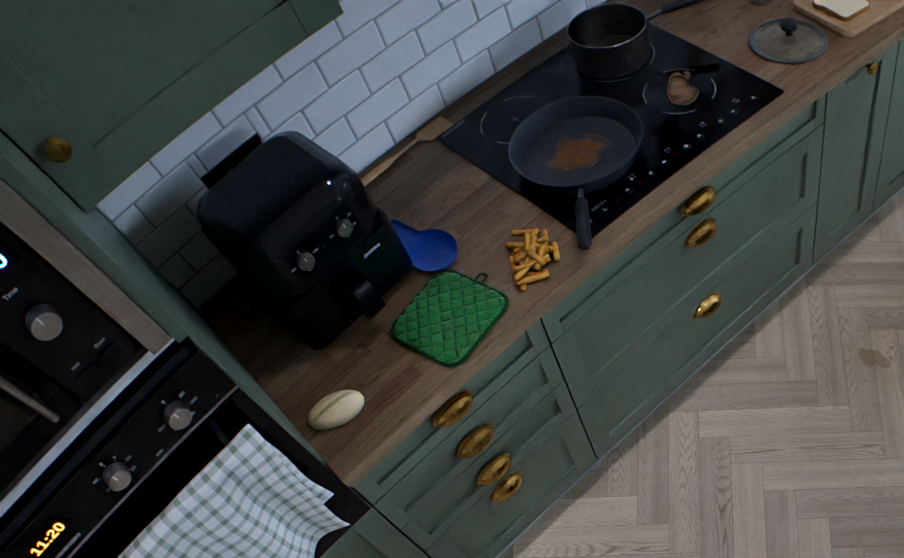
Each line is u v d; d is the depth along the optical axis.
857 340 2.409
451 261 1.504
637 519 2.290
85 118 0.886
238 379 1.154
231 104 1.305
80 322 0.849
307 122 1.459
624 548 2.266
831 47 1.640
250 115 1.351
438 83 1.623
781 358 2.414
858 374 2.371
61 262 0.771
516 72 1.709
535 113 1.579
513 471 1.903
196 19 0.903
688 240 1.747
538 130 1.606
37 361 0.834
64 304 0.817
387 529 1.670
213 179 1.391
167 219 1.373
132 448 0.998
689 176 1.537
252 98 1.328
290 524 1.309
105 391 0.951
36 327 0.787
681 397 2.403
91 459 0.952
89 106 0.879
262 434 1.182
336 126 1.516
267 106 1.364
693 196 1.639
